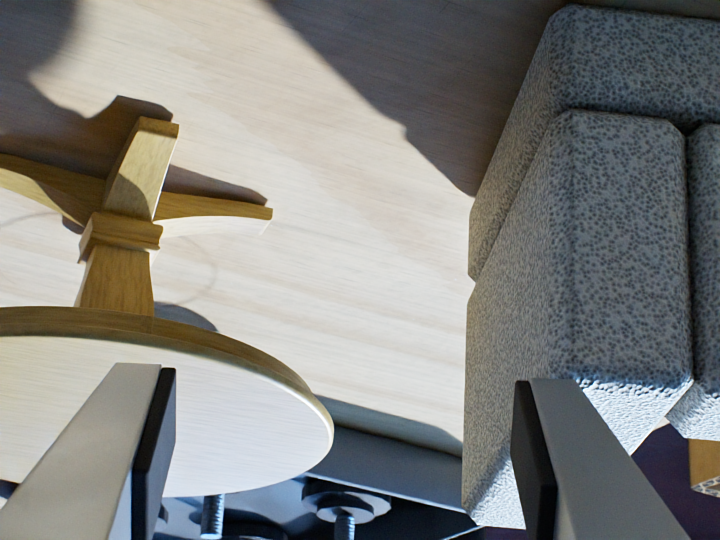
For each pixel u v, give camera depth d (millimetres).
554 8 345
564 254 315
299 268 468
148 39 363
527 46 359
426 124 391
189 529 704
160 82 380
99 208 413
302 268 468
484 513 381
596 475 192
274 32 358
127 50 368
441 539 634
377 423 583
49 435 405
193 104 388
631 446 334
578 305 310
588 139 325
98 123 398
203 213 423
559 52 335
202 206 424
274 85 378
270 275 474
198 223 427
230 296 488
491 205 390
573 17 337
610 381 307
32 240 460
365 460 581
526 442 206
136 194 410
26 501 179
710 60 337
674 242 318
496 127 391
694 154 330
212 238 453
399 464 589
